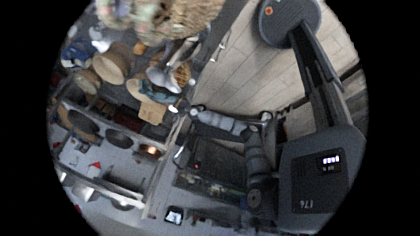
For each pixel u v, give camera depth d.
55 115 2.009
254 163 0.463
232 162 2.905
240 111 2.132
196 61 0.566
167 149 1.038
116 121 2.570
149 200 0.841
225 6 0.384
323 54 0.586
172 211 2.594
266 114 1.898
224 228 2.926
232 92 1.860
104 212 2.141
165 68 0.320
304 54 0.699
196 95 2.088
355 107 0.954
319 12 0.767
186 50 0.383
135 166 2.724
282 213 0.291
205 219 2.694
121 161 2.645
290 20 0.872
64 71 2.441
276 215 0.313
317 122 0.484
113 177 2.462
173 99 0.565
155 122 0.976
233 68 1.565
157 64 0.319
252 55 1.386
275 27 0.939
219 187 2.773
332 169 0.238
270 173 0.437
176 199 2.792
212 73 1.692
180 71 0.580
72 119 0.907
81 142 2.351
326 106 0.475
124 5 0.421
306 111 1.420
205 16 0.235
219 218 2.944
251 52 1.364
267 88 1.665
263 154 0.483
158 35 0.189
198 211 2.869
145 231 2.296
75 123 0.949
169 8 0.345
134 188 2.546
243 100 1.929
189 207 2.829
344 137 0.249
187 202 2.858
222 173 2.698
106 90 0.917
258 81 1.619
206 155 2.713
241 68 1.539
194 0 0.186
